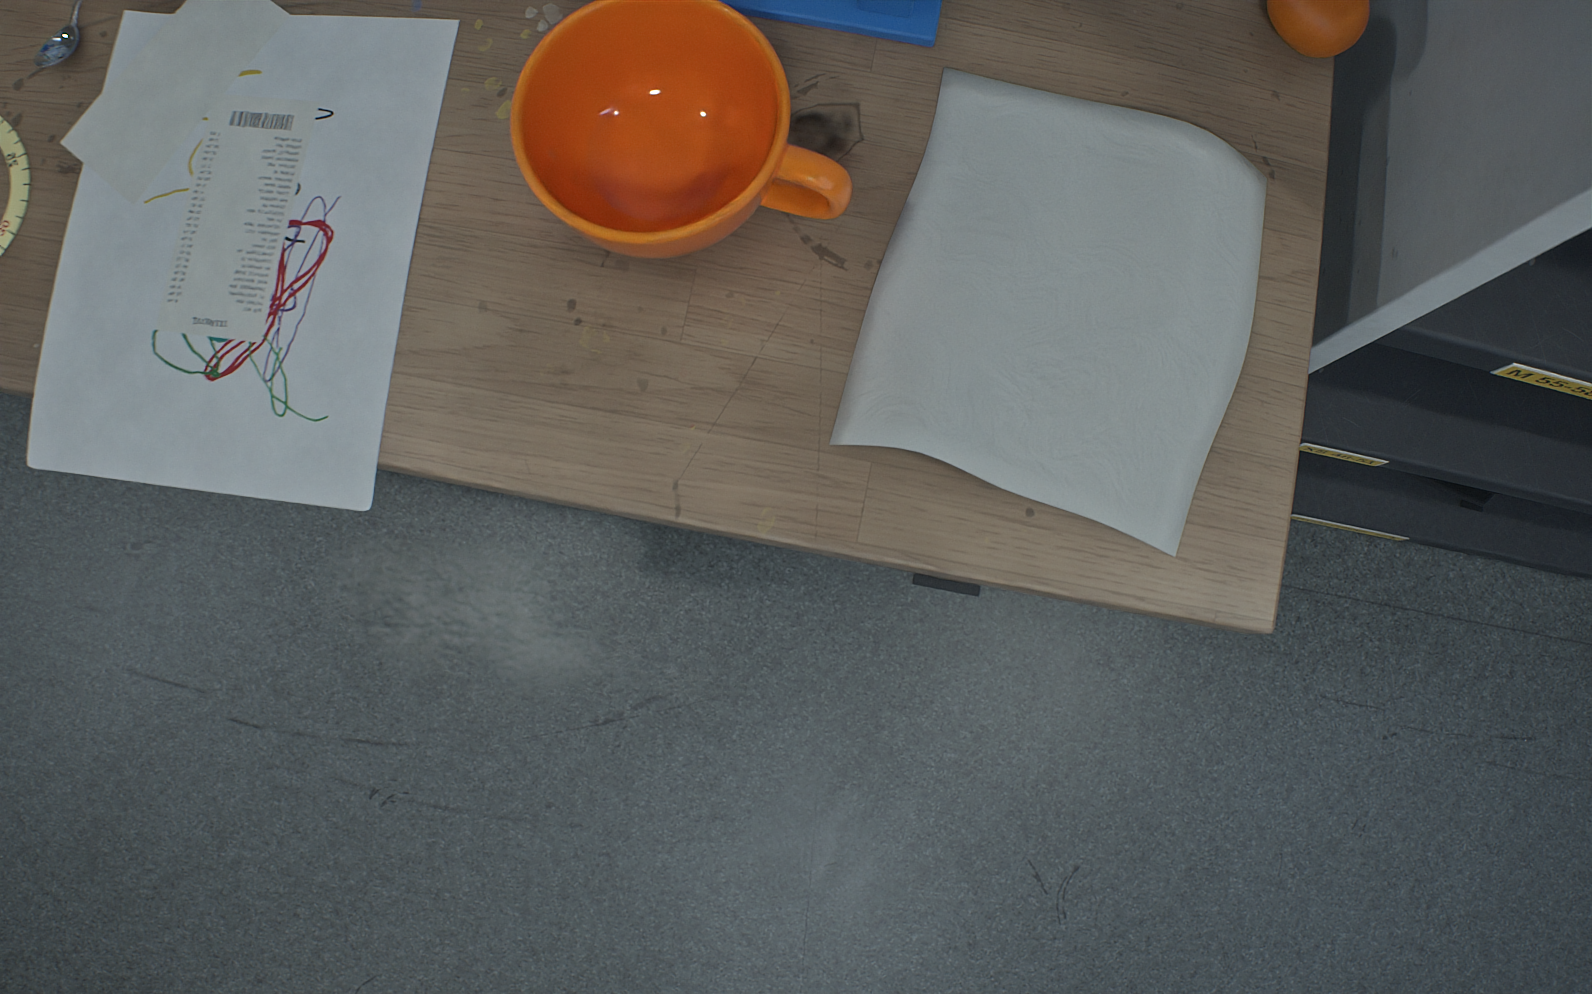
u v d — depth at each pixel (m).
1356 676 1.487
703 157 0.615
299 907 1.449
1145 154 0.612
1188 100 0.630
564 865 1.459
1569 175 0.457
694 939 1.449
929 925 1.452
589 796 1.468
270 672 1.483
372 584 1.496
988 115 0.626
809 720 1.480
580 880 1.457
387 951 1.444
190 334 0.613
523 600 1.495
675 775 1.472
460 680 1.483
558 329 0.614
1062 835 1.465
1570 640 1.492
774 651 1.489
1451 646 1.491
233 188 0.621
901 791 1.471
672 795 1.469
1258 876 1.458
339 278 0.616
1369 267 0.667
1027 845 1.463
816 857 1.461
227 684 1.481
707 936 1.450
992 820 1.467
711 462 0.607
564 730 1.477
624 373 0.612
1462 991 1.439
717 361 0.612
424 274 0.617
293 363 0.611
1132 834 1.465
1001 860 1.461
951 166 0.622
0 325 0.614
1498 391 1.020
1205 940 1.449
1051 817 1.467
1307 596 1.498
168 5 0.636
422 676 1.484
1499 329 0.678
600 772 1.472
